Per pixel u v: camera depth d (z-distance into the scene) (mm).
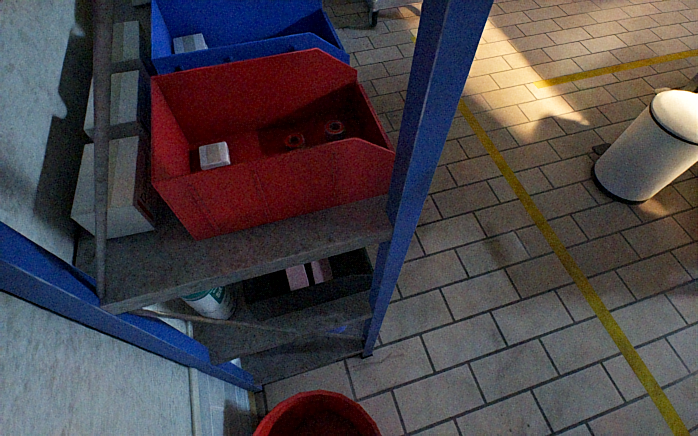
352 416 863
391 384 1038
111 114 414
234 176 316
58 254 353
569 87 1767
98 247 283
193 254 375
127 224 370
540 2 2202
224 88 402
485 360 1076
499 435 972
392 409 1003
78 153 436
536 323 1138
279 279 706
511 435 972
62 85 438
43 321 311
